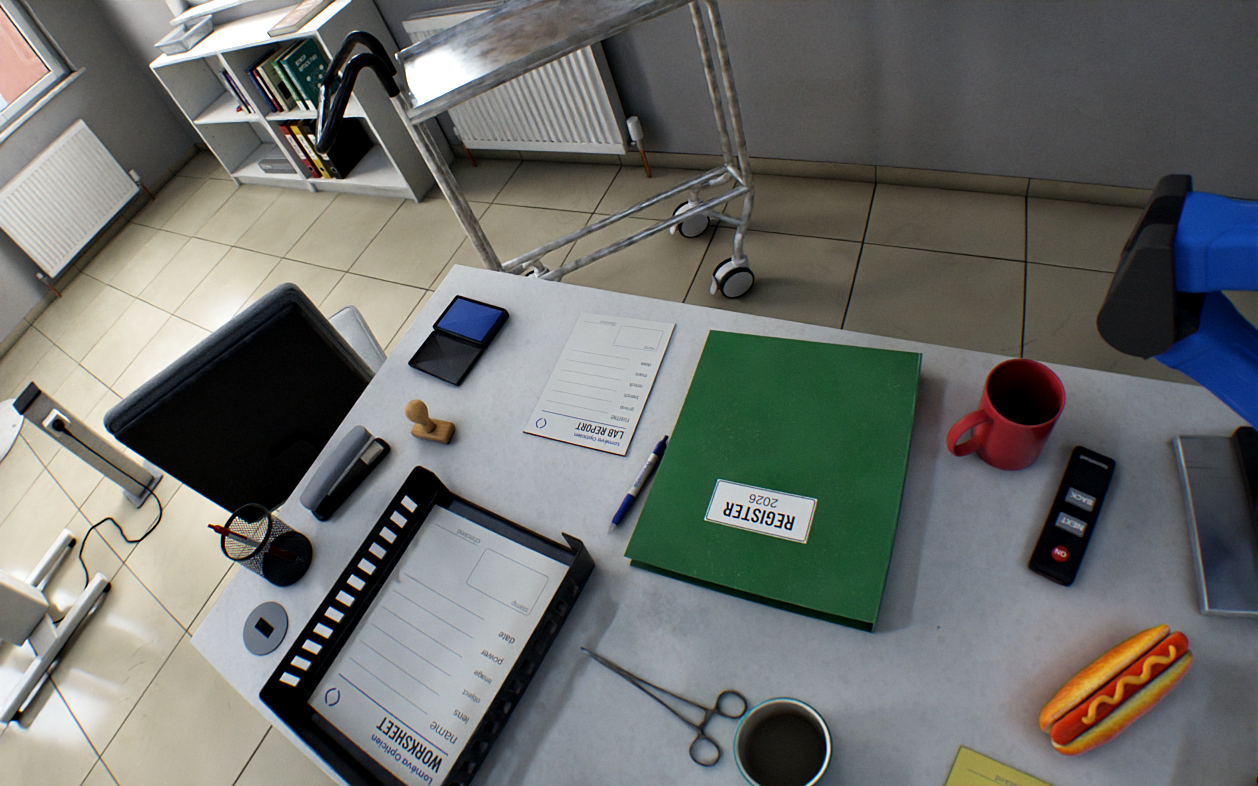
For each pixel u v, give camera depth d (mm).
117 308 3198
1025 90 1455
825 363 731
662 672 591
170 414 1020
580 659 629
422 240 2582
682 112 2134
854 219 1857
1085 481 530
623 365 885
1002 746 424
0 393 3089
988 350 1406
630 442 800
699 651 593
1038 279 1469
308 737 607
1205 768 336
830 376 717
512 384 935
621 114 2211
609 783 529
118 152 3884
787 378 739
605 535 723
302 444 1199
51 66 3512
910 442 621
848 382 701
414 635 699
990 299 1494
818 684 527
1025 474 577
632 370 874
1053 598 487
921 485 620
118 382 2697
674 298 1914
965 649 493
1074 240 1494
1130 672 388
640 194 2300
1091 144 1441
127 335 2956
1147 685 376
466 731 600
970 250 1617
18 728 1552
